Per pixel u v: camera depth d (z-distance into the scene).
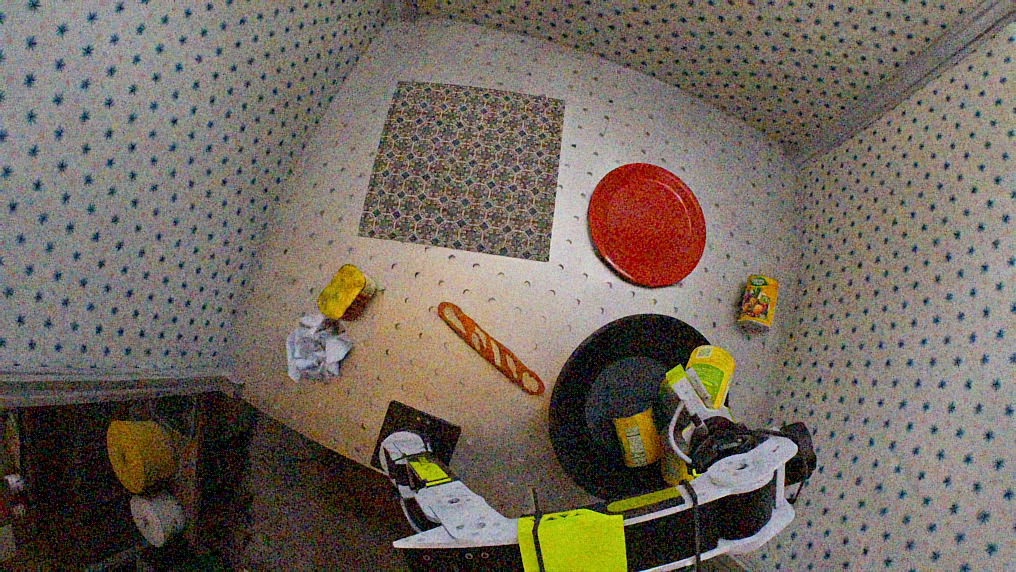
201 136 0.444
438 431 0.652
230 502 1.162
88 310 0.297
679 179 0.735
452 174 0.746
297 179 0.746
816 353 0.584
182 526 0.805
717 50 0.620
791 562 0.392
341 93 0.781
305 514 1.320
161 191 0.400
